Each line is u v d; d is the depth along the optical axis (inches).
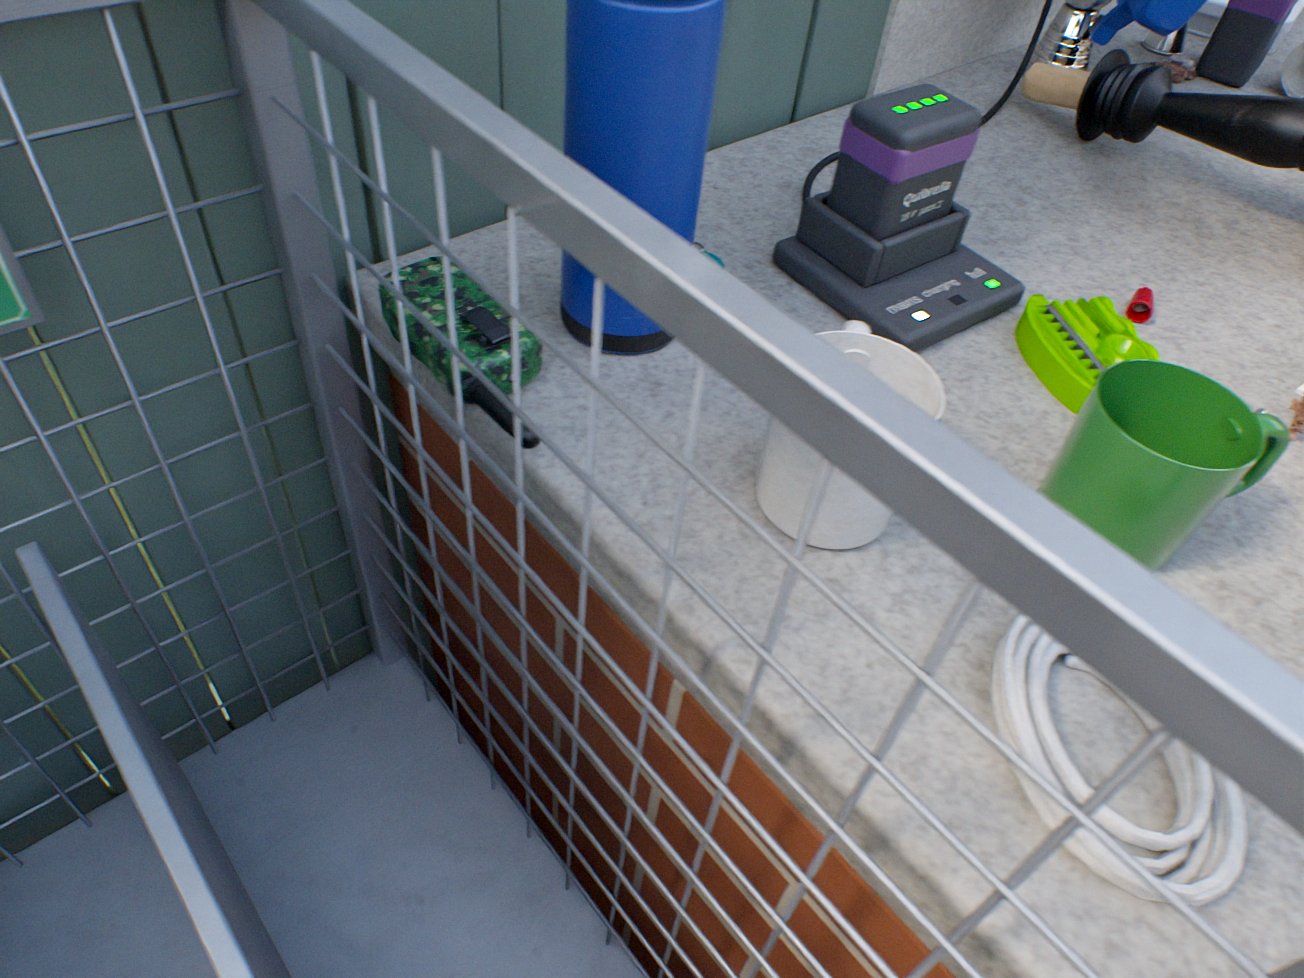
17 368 19.32
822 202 23.40
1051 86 31.14
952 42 33.85
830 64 30.47
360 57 13.45
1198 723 7.14
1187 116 28.10
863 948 13.67
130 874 26.76
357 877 27.25
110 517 23.06
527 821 27.60
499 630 27.69
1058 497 17.85
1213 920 13.50
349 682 31.62
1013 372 22.11
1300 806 6.77
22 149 16.82
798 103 30.74
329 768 29.47
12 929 25.51
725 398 20.55
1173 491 16.00
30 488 21.16
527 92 23.48
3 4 14.22
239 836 27.77
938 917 13.93
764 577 17.16
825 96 31.33
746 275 23.97
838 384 8.87
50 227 17.93
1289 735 6.62
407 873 27.46
